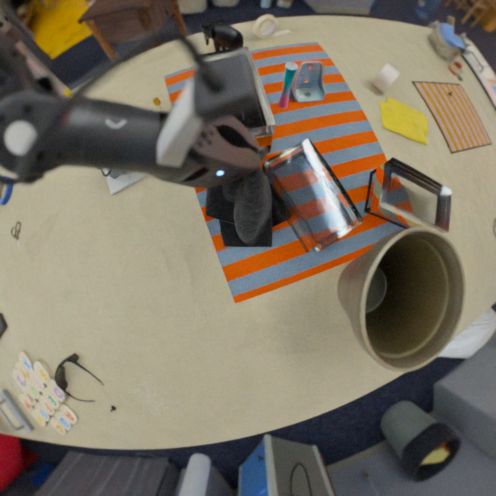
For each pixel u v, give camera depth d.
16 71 0.068
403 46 0.528
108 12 0.661
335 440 1.274
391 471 0.946
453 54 0.469
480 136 0.513
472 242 0.501
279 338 0.488
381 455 1.140
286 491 0.753
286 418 0.480
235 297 0.488
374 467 1.058
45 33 1.421
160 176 0.210
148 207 0.498
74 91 0.053
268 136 0.418
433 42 0.501
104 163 0.154
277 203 0.459
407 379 1.295
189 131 0.127
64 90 0.230
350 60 0.519
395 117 0.502
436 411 1.235
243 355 0.486
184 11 1.299
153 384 0.481
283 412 0.481
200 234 0.496
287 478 0.856
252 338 0.488
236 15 1.404
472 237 0.501
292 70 0.366
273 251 0.492
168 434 0.475
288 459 1.027
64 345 0.482
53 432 0.465
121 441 0.471
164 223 0.496
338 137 0.503
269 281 0.490
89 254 0.493
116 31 0.839
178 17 1.019
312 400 0.482
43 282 0.488
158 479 0.995
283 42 0.519
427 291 0.368
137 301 0.489
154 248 0.494
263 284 0.489
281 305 0.491
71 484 0.828
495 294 0.495
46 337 0.482
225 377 0.484
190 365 0.484
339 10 1.383
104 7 0.661
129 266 0.492
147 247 0.494
